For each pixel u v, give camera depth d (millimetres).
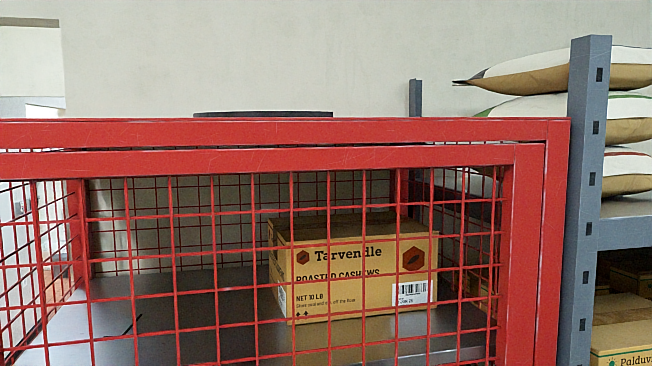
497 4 1274
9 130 494
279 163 569
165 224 1132
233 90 1132
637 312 937
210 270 1128
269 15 1130
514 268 671
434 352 709
